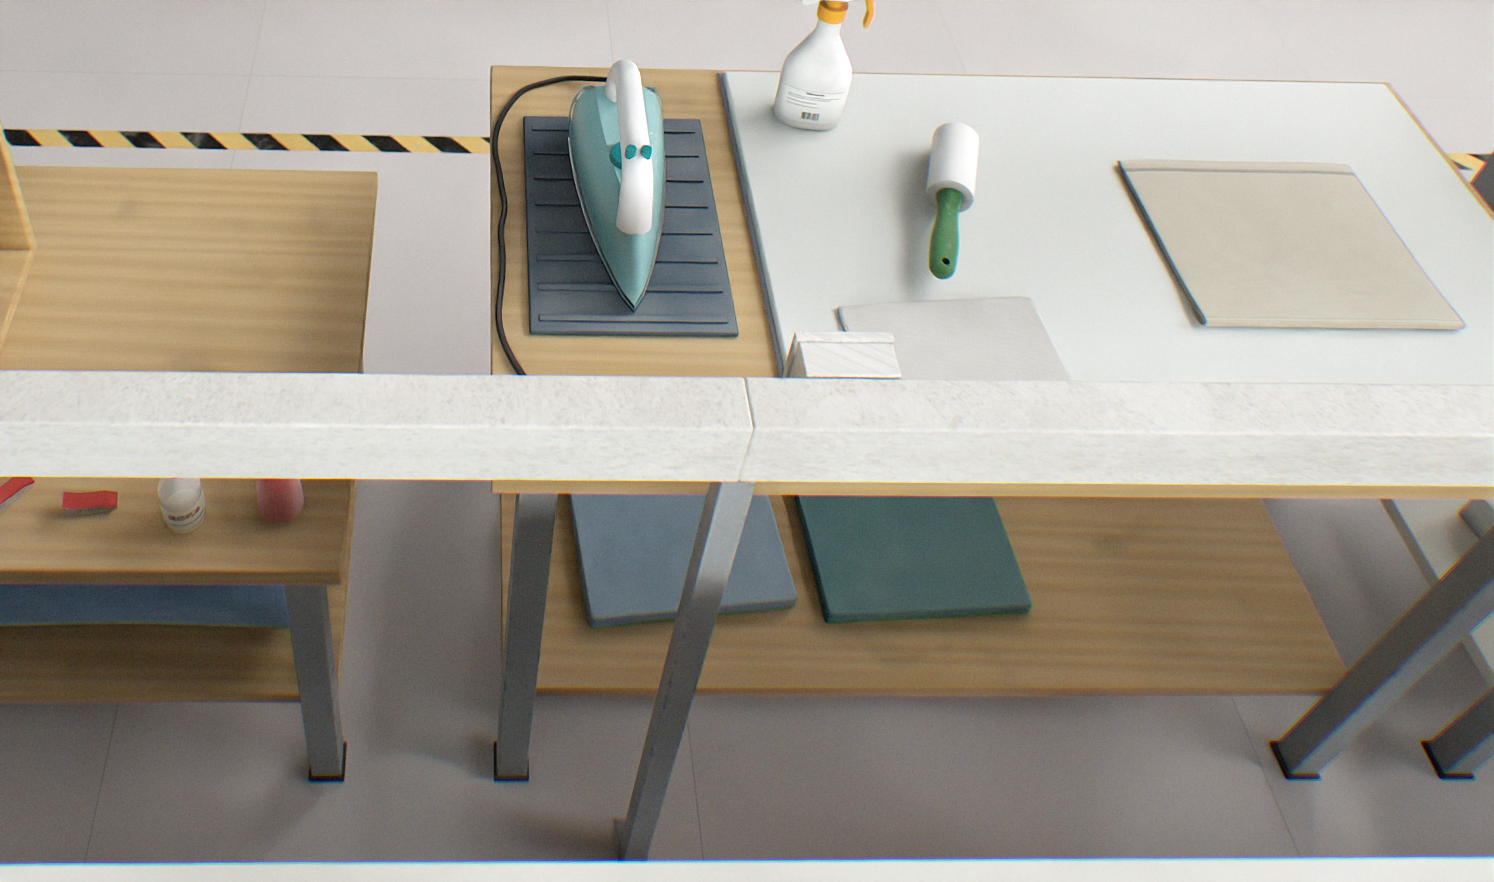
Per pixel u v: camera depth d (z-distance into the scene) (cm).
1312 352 134.9
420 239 246.4
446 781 173.7
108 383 104.7
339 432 103.1
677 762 176.7
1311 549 204.7
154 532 134.6
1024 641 173.5
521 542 135.0
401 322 231.4
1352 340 136.3
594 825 170.3
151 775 172.8
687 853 168.3
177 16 294.3
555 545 181.3
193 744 176.0
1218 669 171.6
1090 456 107.2
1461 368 134.1
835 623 174.3
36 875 90.8
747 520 183.2
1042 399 107.1
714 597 121.4
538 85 163.0
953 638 173.4
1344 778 178.6
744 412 105.0
